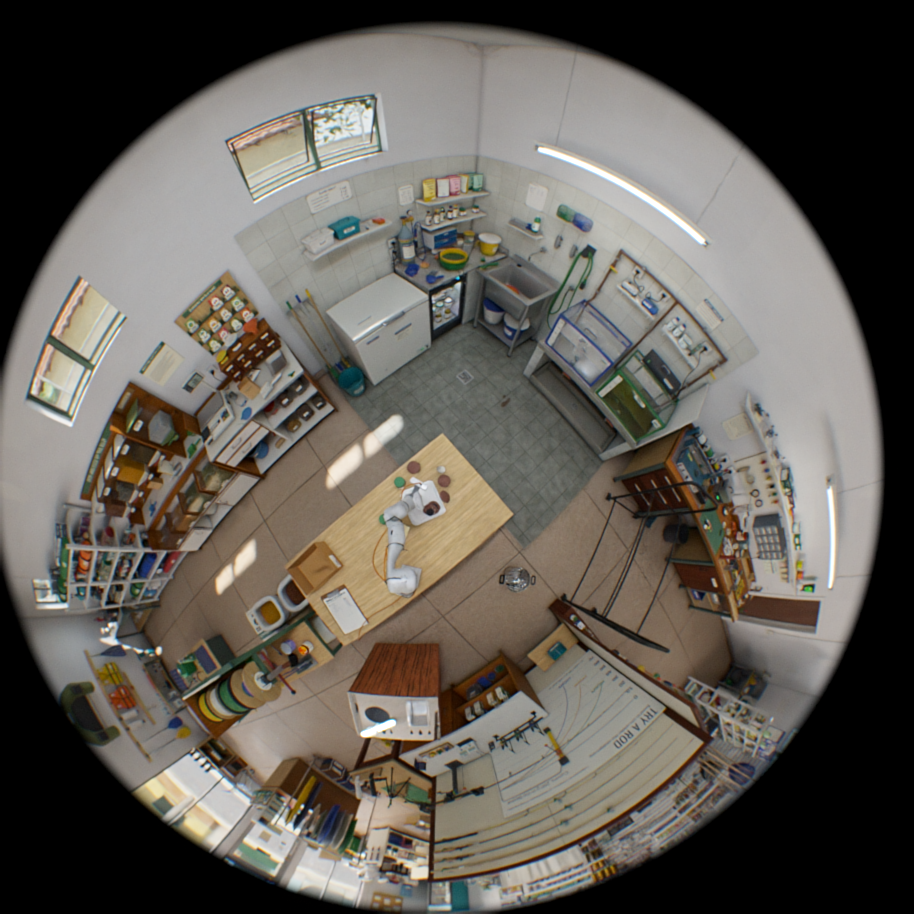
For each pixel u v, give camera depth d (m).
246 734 1.662
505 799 0.628
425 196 1.364
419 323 2.282
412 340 2.452
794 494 0.580
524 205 1.419
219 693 0.678
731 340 0.816
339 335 2.274
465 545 1.547
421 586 1.495
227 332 1.413
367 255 1.782
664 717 0.558
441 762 1.173
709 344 1.027
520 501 2.445
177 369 1.257
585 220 1.158
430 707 1.294
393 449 2.574
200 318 1.130
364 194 1.170
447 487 1.625
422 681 1.476
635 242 0.992
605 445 2.431
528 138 0.718
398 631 2.189
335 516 2.441
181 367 1.281
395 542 0.943
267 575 2.299
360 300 2.003
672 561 2.108
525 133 0.679
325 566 1.519
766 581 1.003
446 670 2.085
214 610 2.165
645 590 2.178
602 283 1.516
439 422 2.628
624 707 0.863
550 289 2.002
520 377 2.738
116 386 0.780
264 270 1.257
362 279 2.006
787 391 0.496
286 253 1.264
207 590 2.221
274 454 2.478
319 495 2.487
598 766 0.551
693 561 1.756
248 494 2.495
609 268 1.343
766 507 0.975
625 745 0.576
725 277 0.563
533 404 2.664
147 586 1.823
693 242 0.598
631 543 2.314
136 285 0.492
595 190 0.854
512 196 1.402
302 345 2.216
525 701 1.323
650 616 2.093
